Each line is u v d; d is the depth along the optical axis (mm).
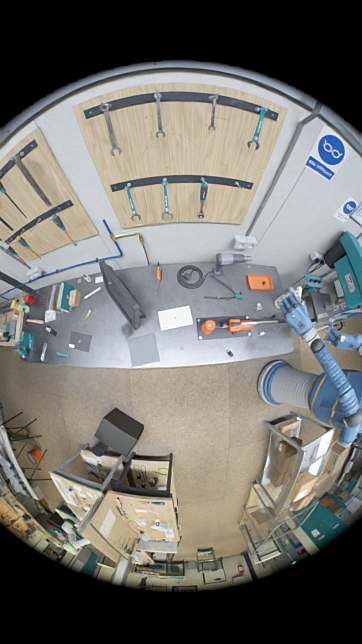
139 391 1684
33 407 1578
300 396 985
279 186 376
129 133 182
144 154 281
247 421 1591
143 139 218
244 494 1292
